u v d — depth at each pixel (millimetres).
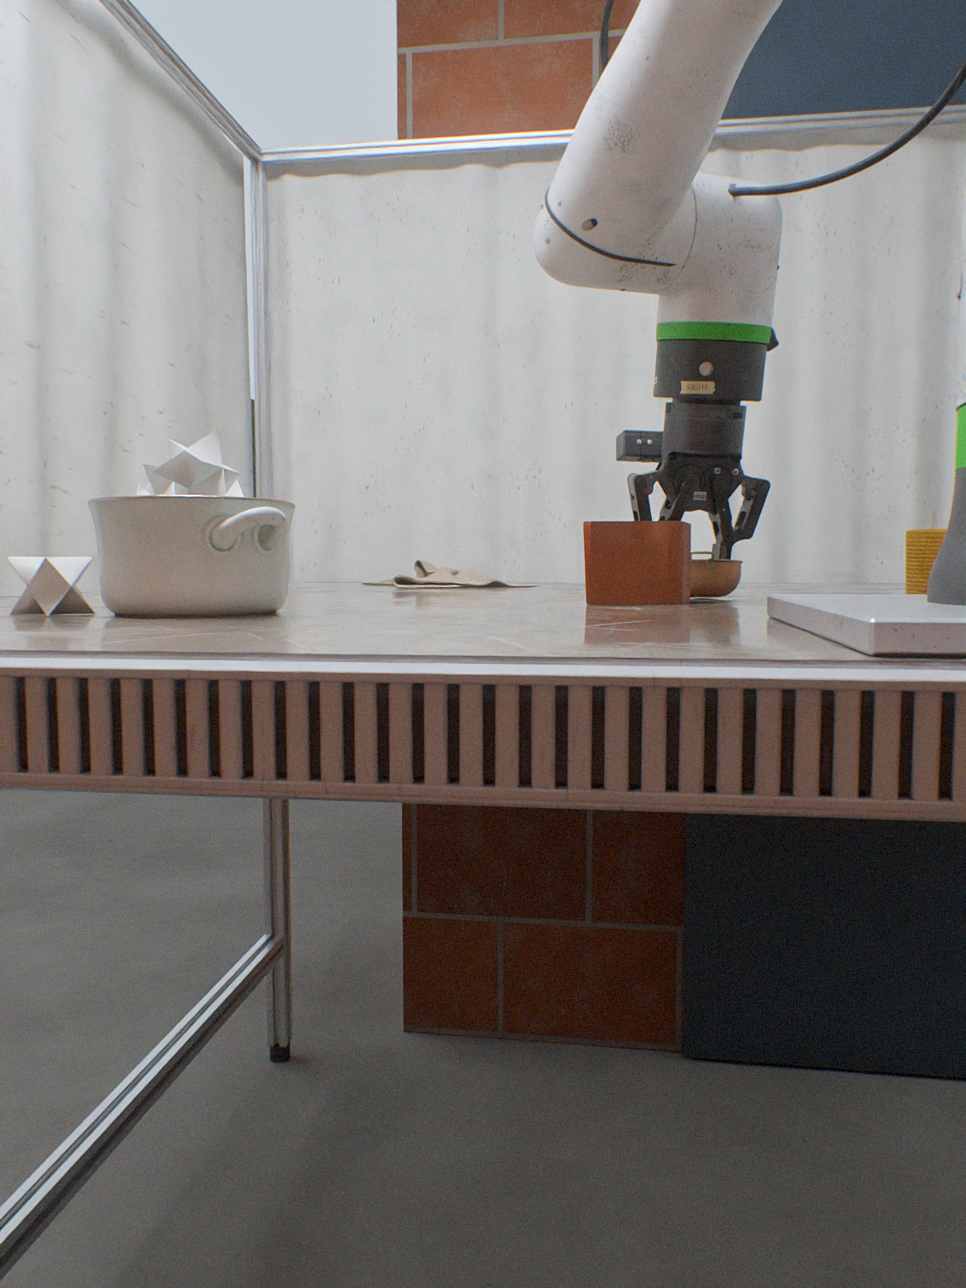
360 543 1738
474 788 355
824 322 1591
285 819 1749
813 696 337
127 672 370
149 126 1355
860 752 339
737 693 341
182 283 1448
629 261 850
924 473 1586
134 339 1334
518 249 1650
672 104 751
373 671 358
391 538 1730
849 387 1595
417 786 358
